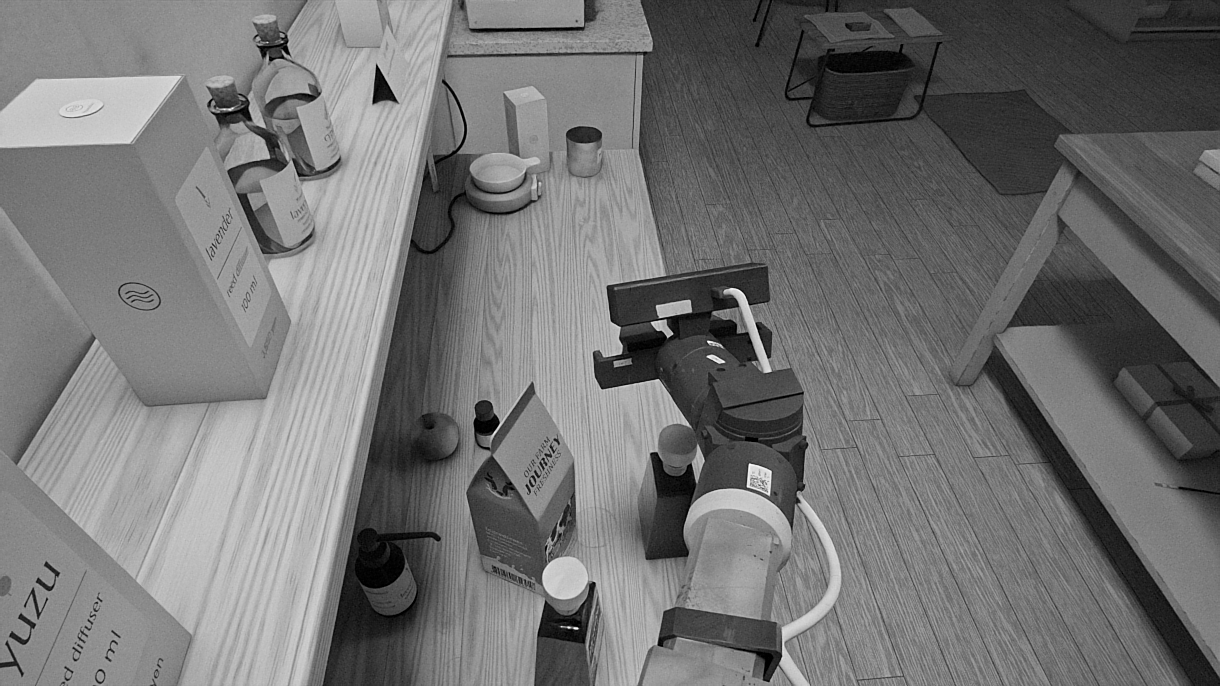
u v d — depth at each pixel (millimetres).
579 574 591
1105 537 1750
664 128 3212
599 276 1155
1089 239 1560
